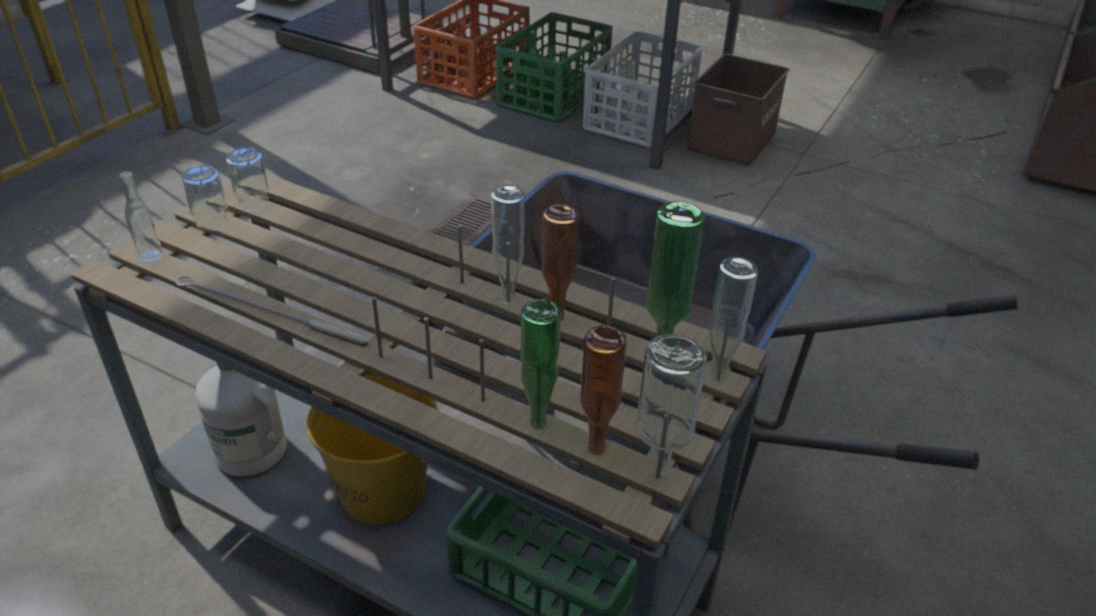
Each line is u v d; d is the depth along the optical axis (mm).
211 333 1595
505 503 1986
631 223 2412
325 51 4373
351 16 4588
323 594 2066
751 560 2164
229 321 1622
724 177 3598
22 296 2902
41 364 2653
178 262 1759
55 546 2156
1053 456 2453
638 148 3773
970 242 3266
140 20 3500
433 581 1844
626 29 4809
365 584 1835
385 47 4019
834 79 4357
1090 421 2561
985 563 2174
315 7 4770
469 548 1749
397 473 1830
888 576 2138
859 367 2719
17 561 2122
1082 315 2943
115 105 3972
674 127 3645
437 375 1521
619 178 3575
